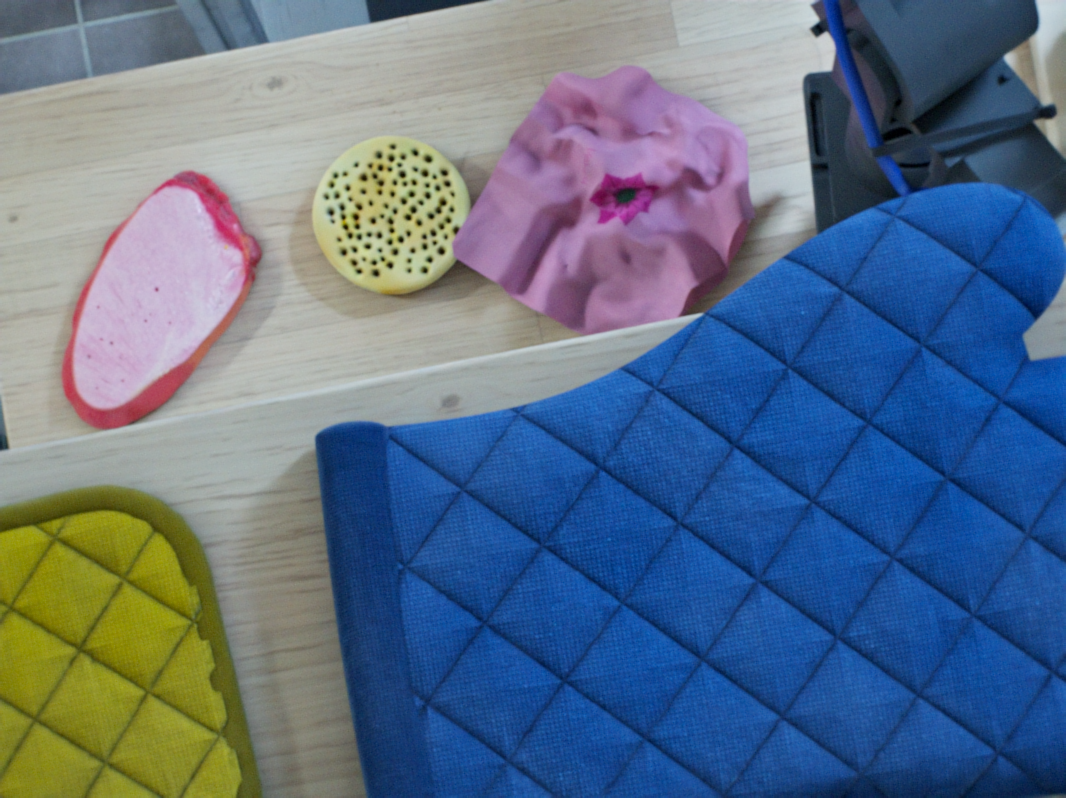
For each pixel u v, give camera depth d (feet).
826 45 3.694
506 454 1.846
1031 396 1.850
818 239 1.887
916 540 1.832
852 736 1.816
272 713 1.885
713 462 1.841
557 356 1.919
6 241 3.657
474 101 3.683
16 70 6.639
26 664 1.862
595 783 1.815
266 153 3.674
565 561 1.831
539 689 1.822
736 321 1.860
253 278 3.625
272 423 1.912
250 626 1.893
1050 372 1.863
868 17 2.605
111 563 1.872
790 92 3.685
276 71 3.689
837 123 3.226
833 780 1.818
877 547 1.832
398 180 3.610
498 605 1.830
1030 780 1.824
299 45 3.694
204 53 6.645
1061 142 3.629
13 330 3.641
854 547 1.833
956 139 2.779
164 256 3.607
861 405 1.846
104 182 3.668
